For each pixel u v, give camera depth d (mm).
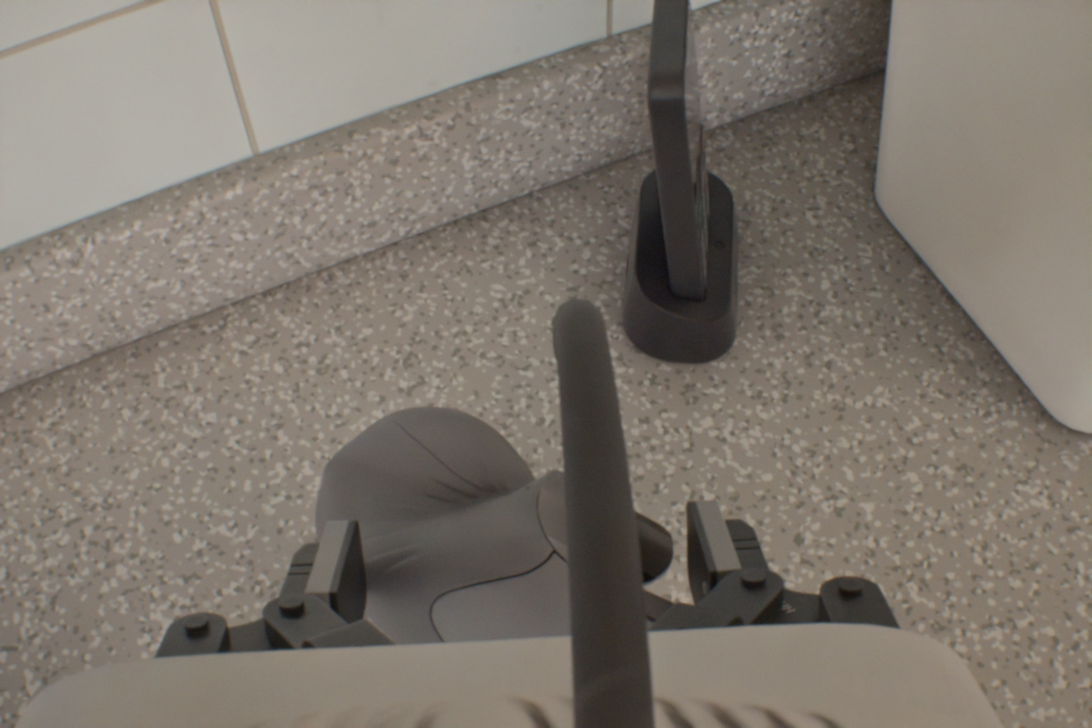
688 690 97
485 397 460
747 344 471
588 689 63
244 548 424
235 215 453
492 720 95
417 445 325
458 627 274
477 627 271
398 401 460
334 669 102
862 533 422
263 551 424
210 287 475
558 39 481
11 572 420
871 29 535
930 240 475
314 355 473
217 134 440
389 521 303
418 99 472
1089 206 369
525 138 492
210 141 441
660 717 95
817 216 509
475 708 96
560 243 503
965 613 402
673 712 96
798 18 508
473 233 508
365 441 330
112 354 476
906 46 430
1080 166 365
